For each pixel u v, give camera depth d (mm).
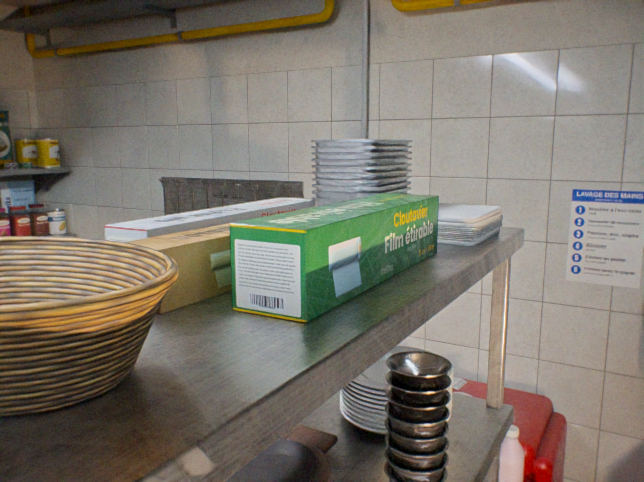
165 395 314
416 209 641
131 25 2617
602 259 1750
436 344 2077
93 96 2818
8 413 286
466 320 2005
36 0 2778
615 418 1801
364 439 879
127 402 306
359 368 415
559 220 1798
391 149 890
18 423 283
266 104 2300
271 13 2225
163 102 2585
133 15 2601
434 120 1955
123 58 2675
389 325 458
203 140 2498
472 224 770
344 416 921
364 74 2027
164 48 2535
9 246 438
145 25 2572
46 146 2865
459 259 683
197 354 375
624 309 1741
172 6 2378
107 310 272
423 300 525
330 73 2132
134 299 283
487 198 1903
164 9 2414
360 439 879
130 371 337
